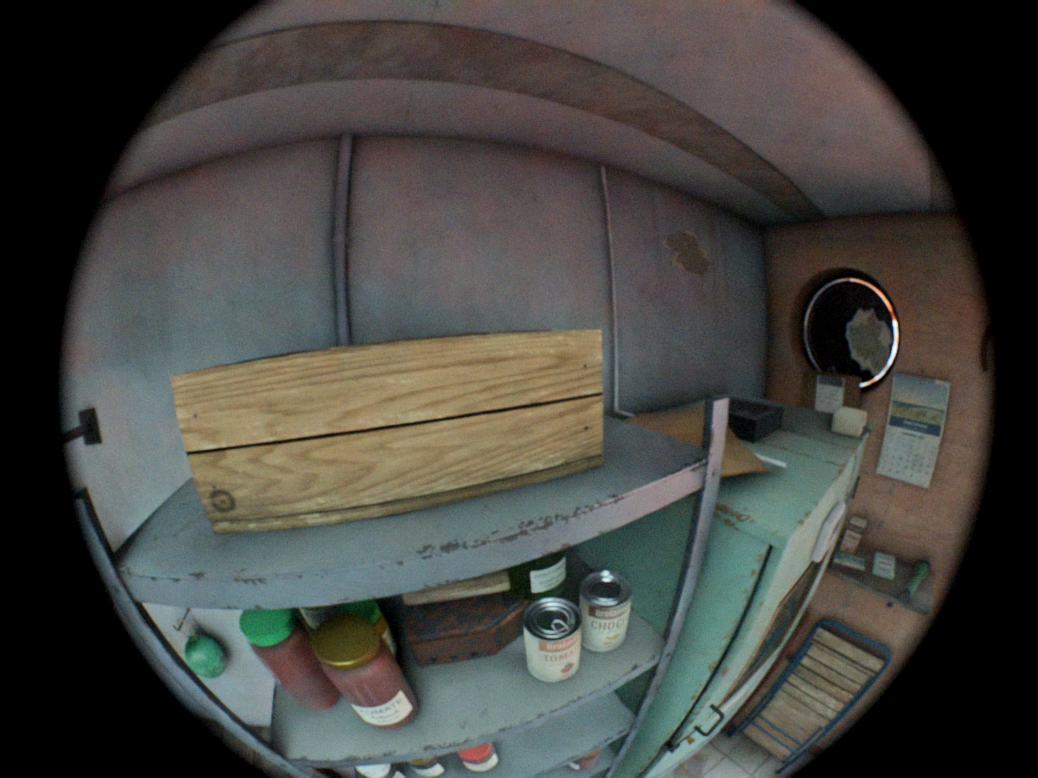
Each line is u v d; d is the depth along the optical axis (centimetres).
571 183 59.5
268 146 34.3
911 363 50.5
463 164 50.2
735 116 35.6
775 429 54.2
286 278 41.5
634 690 50.3
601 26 21.9
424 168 47.6
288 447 19.1
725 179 61.1
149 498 31.6
